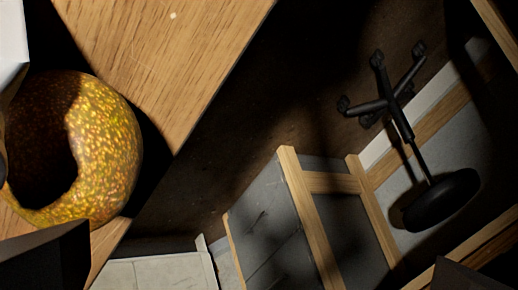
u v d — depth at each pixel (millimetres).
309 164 2286
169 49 296
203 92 340
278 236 2079
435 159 2247
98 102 243
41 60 261
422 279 1583
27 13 237
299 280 1969
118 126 246
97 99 243
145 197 413
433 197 1690
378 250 2302
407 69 2110
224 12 292
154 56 295
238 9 295
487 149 2068
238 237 2286
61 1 240
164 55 298
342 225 2207
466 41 2148
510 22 1748
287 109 1937
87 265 102
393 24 1809
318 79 1870
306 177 2154
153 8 267
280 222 2075
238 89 1701
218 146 1924
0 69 168
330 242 2078
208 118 1754
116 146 243
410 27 1873
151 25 276
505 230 1365
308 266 1936
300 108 1973
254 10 302
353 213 2323
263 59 1636
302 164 2246
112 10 257
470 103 2138
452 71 2199
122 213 416
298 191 2038
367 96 2138
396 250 2328
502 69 2029
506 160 2006
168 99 330
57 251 85
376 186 2469
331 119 2155
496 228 1415
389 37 1863
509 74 2019
